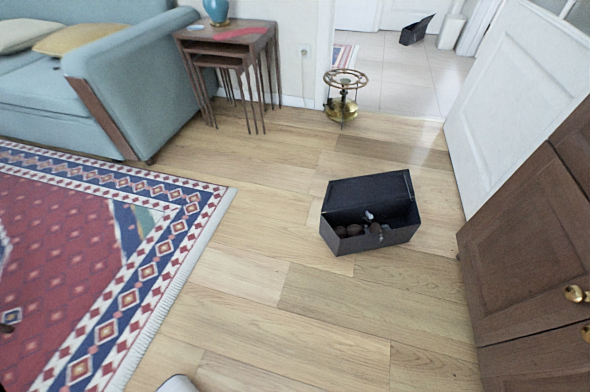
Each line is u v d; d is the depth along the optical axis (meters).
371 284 0.951
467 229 0.900
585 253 0.463
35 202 1.211
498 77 1.089
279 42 1.527
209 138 1.575
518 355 0.567
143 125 1.228
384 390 0.733
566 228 0.512
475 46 2.457
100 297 0.907
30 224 1.123
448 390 0.732
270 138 1.574
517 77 0.957
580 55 0.689
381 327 0.849
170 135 1.435
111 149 1.277
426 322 0.858
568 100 0.715
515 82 0.964
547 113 0.778
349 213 1.038
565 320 0.475
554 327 0.495
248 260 1.019
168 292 0.921
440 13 2.837
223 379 0.751
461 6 2.654
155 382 0.746
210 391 0.732
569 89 0.708
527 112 0.867
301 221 1.150
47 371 0.755
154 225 1.122
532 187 0.637
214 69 1.745
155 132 1.309
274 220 1.153
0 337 0.813
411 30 2.866
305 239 1.085
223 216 1.167
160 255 1.022
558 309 0.494
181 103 1.465
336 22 3.043
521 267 0.613
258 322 0.860
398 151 1.488
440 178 1.336
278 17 1.422
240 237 1.091
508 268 0.656
